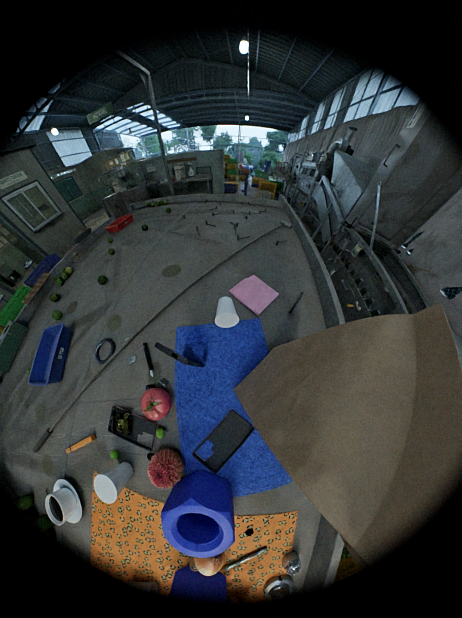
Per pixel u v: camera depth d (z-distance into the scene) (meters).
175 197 1.013
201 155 1.301
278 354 0.257
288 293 0.466
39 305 0.394
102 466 0.156
